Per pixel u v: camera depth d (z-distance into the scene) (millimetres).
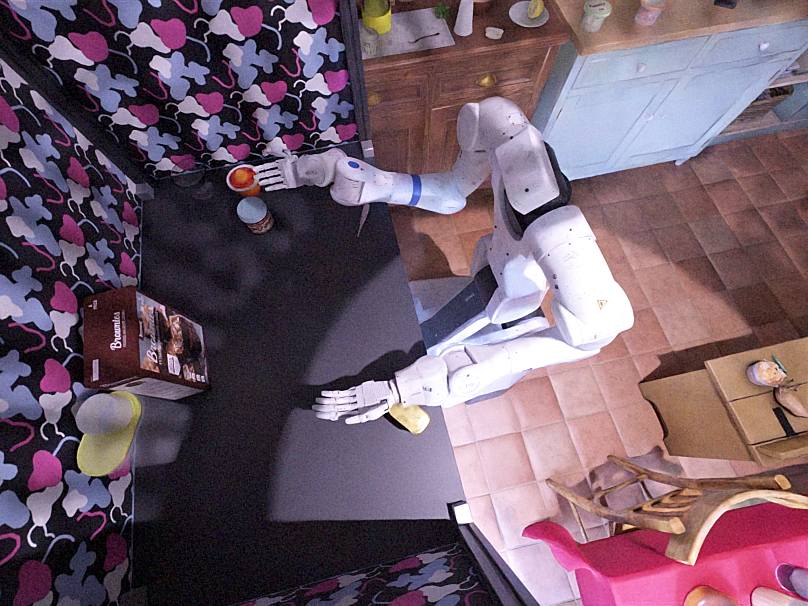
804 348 1318
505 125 664
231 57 897
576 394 1717
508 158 578
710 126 1887
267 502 844
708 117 1815
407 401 755
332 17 866
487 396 1601
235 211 1138
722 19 1312
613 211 2084
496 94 1481
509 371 789
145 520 834
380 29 1286
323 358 965
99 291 889
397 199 938
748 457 1239
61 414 717
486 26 1314
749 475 1584
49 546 638
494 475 1597
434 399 769
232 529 825
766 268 1942
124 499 823
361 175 850
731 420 1274
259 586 786
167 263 1075
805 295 1884
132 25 790
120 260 990
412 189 934
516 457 1622
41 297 730
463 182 911
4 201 698
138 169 1118
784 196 2105
